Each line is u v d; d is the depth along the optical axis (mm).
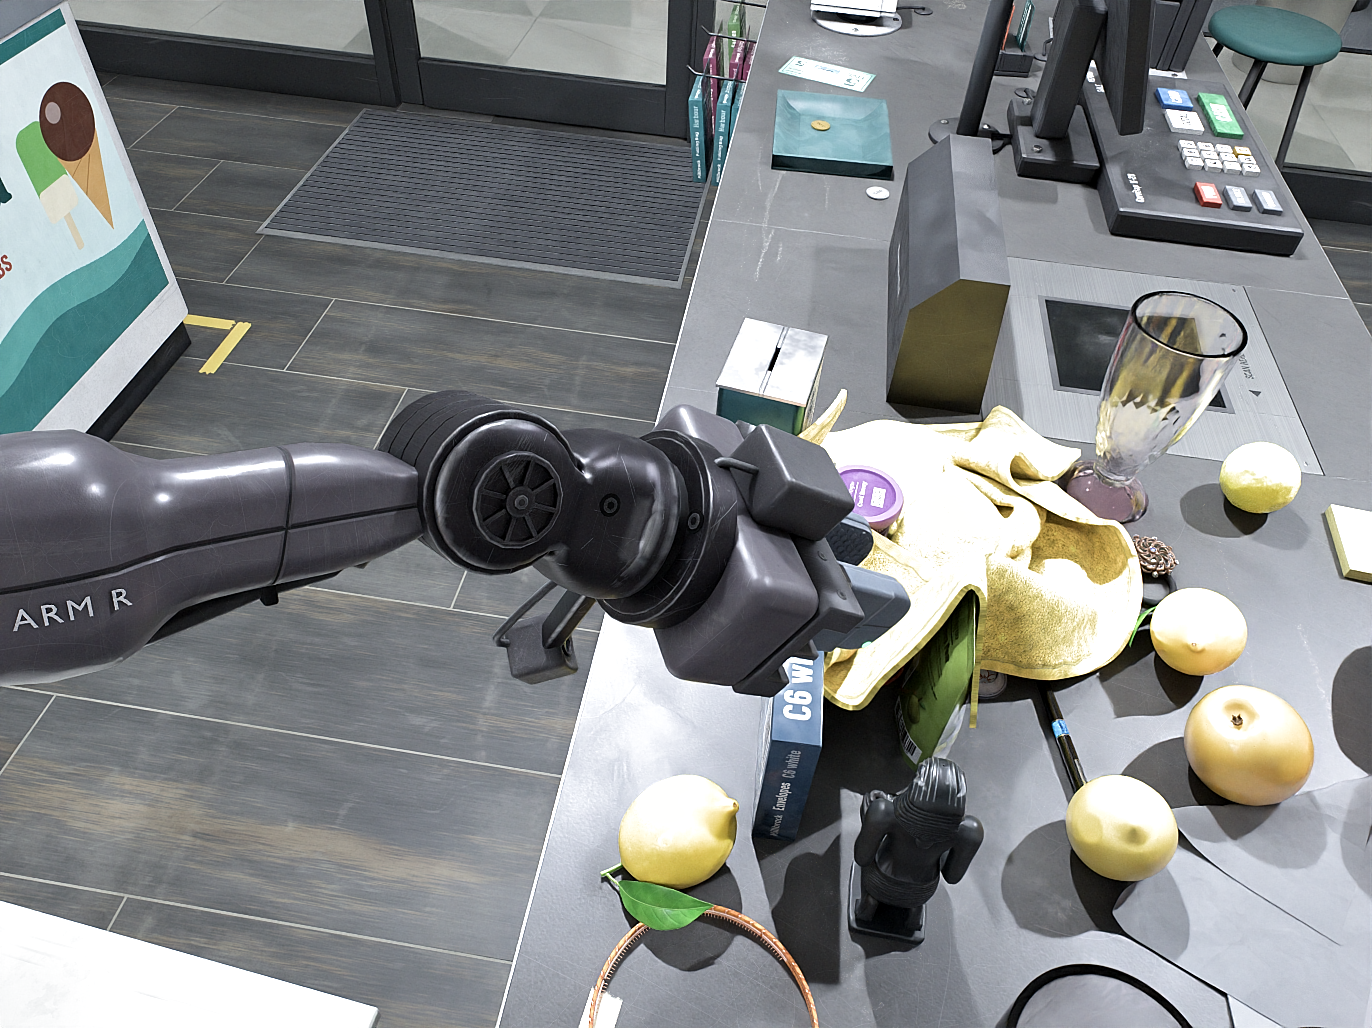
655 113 3177
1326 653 747
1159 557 785
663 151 3166
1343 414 949
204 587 246
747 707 686
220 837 1536
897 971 569
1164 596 777
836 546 413
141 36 3233
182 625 265
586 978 557
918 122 1340
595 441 310
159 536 234
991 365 972
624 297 2600
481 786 1619
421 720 1698
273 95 3296
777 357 785
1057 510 755
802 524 343
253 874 1499
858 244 1115
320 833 1549
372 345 2403
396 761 1642
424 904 1482
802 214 1154
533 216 2849
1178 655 688
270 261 2626
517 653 401
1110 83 1158
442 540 275
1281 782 610
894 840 521
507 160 3069
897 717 671
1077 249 1133
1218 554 812
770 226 1132
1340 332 1045
